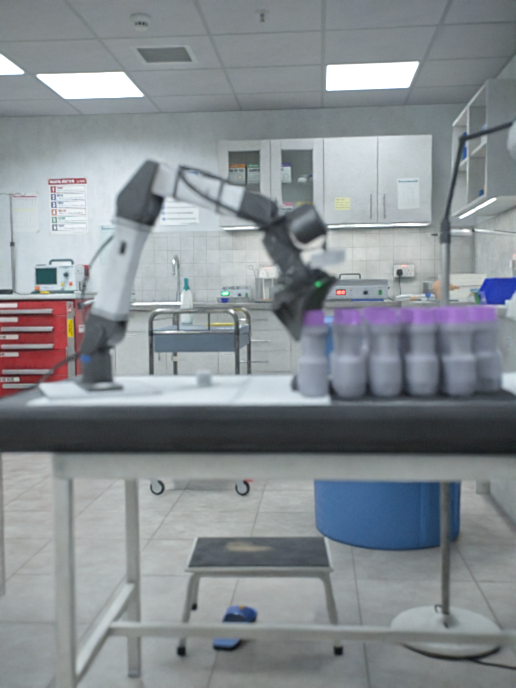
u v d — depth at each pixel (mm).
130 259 1536
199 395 1524
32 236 5995
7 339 5454
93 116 5905
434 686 1909
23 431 1409
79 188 5944
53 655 2099
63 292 5645
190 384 1718
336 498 2984
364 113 5749
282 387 1640
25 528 3254
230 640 2131
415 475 1379
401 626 2188
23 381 5463
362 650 2101
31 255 6004
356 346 1442
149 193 1501
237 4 3723
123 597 1862
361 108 5749
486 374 1492
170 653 2097
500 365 1500
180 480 4058
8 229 6006
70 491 1438
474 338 1507
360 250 5799
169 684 1932
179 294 5841
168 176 1498
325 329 1450
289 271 1441
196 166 5867
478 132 1973
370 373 1456
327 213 5503
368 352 1592
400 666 2010
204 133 5848
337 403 1389
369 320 1584
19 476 4207
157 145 5880
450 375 1432
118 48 4354
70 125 5923
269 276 5806
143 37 4171
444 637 1649
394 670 1990
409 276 5749
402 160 5442
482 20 3996
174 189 1497
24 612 2387
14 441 1415
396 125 5736
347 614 2335
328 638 1669
